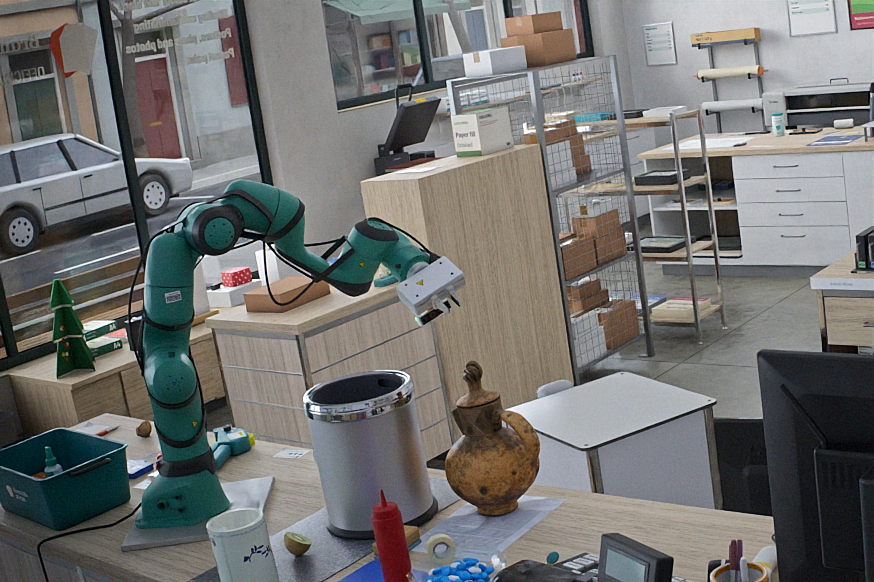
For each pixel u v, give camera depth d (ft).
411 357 17.176
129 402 20.676
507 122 19.356
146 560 8.069
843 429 5.104
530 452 7.950
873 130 25.736
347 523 8.071
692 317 22.844
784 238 26.448
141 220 23.936
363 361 16.398
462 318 18.009
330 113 27.765
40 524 8.935
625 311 21.759
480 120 18.822
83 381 19.866
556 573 6.590
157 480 8.610
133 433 11.042
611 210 21.255
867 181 25.028
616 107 21.376
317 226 27.510
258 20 25.902
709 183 22.850
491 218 18.528
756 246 26.886
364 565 7.639
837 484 5.056
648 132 35.152
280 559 7.860
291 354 15.627
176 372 8.208
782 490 5.374
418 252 9.358
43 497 8.659
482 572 6.958
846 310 13.437
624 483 10.270
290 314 15.992
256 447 10.232
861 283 13.190
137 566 7.979
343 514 8.066
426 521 8.207
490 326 18.540
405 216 17.495
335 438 7.920
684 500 10.657
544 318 19.645
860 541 5.059
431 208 17.425
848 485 5.026
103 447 9.442
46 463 9.373
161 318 8.348
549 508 8.211
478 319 18.308
